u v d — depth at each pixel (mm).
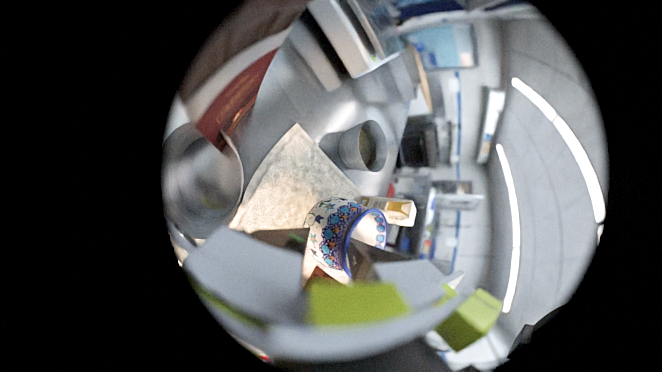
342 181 195
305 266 117
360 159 169
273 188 98
